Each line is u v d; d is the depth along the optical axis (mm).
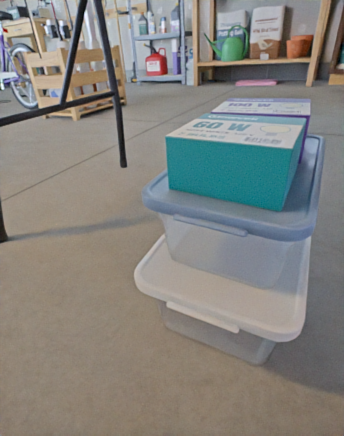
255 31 2596
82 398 328
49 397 332
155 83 3395
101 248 582
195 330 355
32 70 1736
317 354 353
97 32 3698
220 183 267
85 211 725
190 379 339
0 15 2006
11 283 509
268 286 309
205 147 256
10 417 316
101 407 318
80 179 915
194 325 348
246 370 343
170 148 277
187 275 333
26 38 4413
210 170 266
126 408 316
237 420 297
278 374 335
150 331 402
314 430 284
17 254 585
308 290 444
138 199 762
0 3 4327
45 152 1210
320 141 403
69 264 545
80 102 692
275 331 256
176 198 287
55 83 1682
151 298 456
